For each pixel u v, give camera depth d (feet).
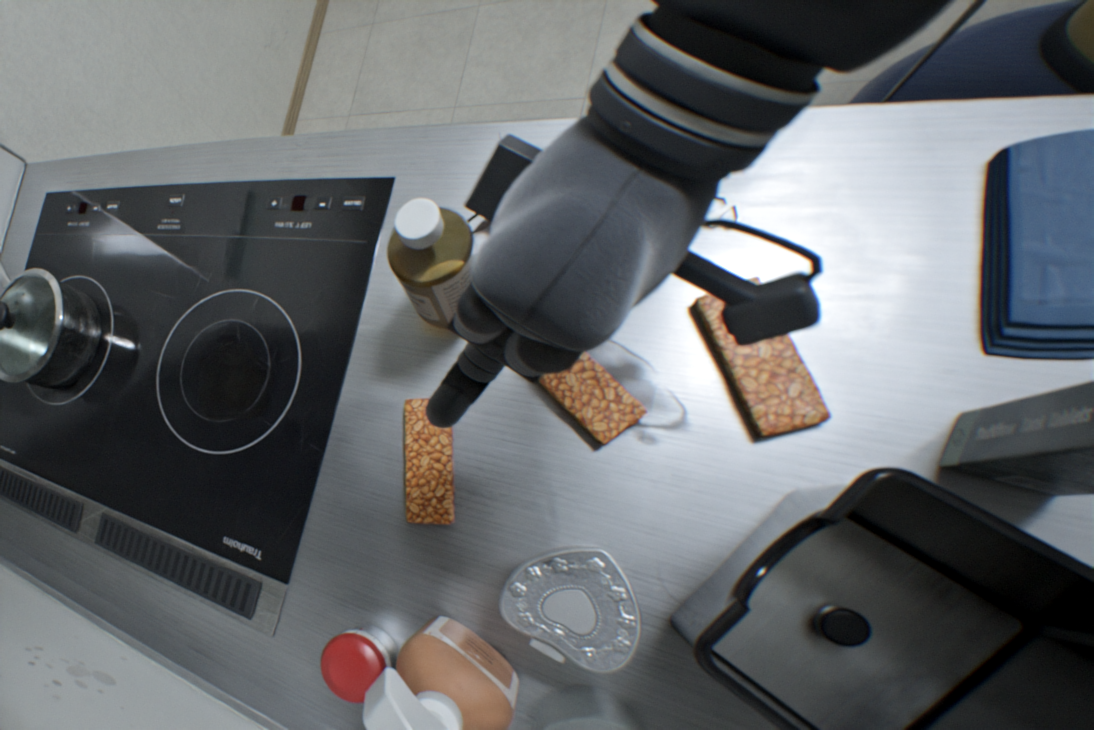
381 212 1.853
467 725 1.088
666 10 0.492
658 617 1.309
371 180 1.887
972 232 1.065
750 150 0.507
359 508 1.789
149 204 2.483
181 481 2.185
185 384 2.234
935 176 1.106
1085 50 2.118
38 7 2.938
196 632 2.076
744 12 0.451
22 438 2.774
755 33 0.454
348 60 5.117
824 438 1.171
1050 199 0.964
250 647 1.942
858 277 1.165
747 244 1.291
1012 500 0.994
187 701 1.758
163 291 2.365
